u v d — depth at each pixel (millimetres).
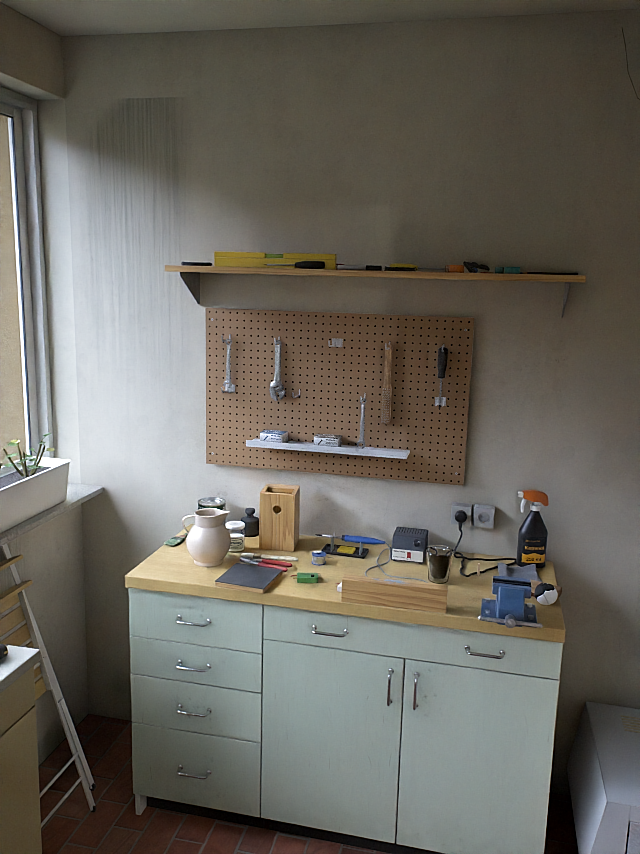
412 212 2444
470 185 2389
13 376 2887
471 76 2329
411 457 2572
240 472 2753
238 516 2787
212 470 2776
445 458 2546
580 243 2348
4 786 1925
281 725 2332
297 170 2502
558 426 2466
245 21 2386
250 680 2327
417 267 2421
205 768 2425
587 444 2456
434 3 2188
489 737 2183
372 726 2262
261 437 2605
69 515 2850
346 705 2269
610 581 2522
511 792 2200
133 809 2569
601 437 2442
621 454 2438
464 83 2338
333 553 2547
